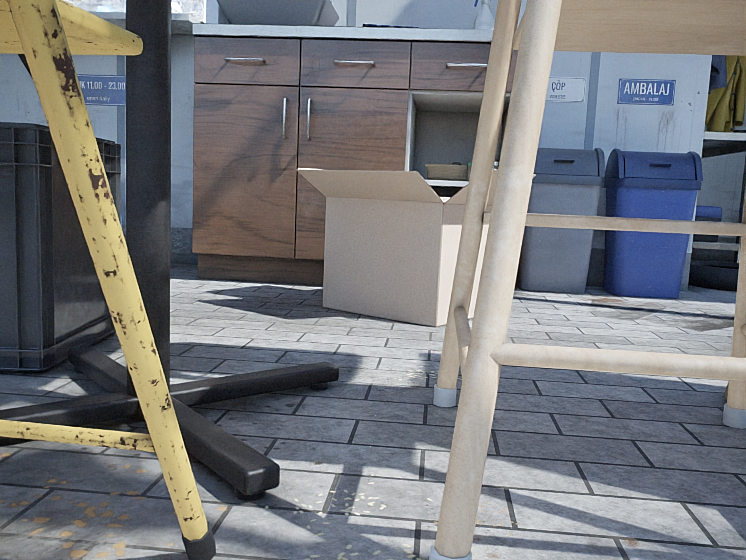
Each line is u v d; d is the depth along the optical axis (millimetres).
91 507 692
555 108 2738
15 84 2944
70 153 368
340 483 779
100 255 406
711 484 823
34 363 1164
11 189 1123
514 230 594
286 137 2320
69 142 365
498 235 594
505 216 594
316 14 2396
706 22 738
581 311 2125
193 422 845
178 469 524
